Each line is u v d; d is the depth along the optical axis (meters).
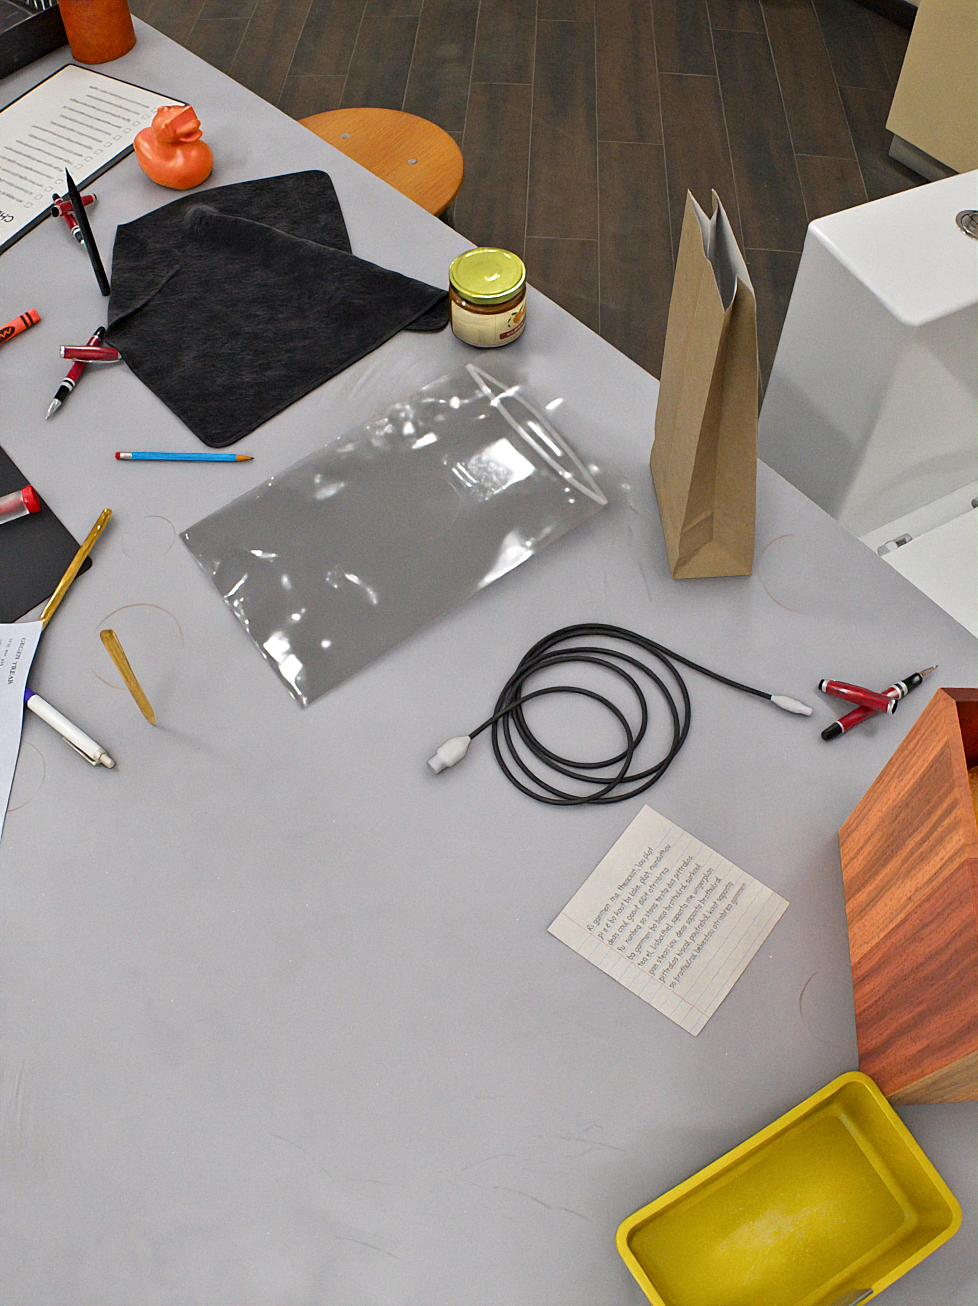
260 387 1.023
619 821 0.820
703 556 0.910
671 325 0.822
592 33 2.714
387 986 0.761
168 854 0.808
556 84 2.589
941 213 1.151
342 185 1.175
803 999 0.753
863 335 1.138
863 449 1.238
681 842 0.811
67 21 1.272
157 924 0.781
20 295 1.101
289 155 1.205
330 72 2.626
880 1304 0.648
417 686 0.875
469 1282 0.663
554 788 0.830
